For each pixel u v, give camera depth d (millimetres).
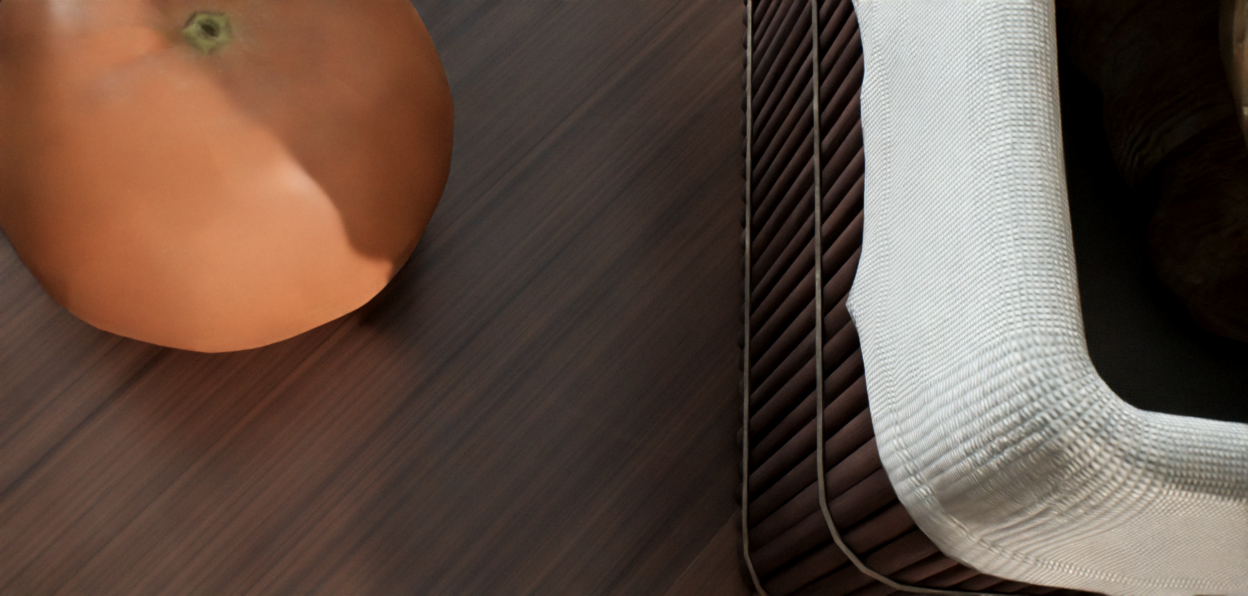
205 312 179
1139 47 229
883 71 162
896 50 159
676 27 248
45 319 209
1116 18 231
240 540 202
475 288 223
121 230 171
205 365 211
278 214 174
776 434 200
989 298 129
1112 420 121
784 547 192
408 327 219
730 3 251
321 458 209
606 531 212
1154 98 226
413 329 219
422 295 221
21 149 172
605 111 239
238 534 203
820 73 198
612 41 244
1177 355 234
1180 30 222
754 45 239
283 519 205
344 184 177
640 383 222
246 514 204
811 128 202
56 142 169
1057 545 138
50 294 186
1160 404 230
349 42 179
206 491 204
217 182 170
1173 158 226
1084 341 126
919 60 152
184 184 169
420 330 219
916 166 150
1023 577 146
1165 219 224
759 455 208
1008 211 129
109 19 172
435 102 190
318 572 203
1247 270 218
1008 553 142
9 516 198
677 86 243
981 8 138
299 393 212
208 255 173
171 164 169
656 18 248
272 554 203
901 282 149
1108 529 129
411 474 210
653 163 237
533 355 221
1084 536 133
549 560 209
